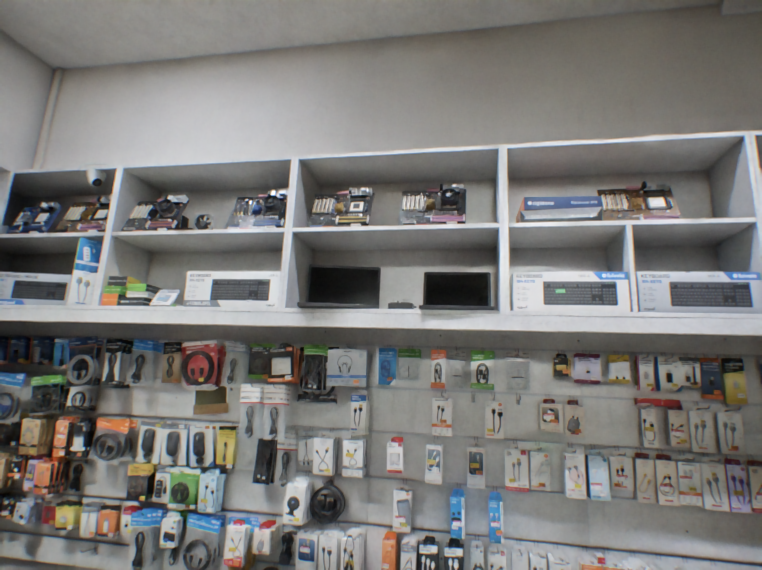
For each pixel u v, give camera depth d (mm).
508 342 2202
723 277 1832
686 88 2356
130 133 2949
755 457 1919
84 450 2365
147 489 2278
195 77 2955
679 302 1838
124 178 2491
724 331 1777
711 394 1979
